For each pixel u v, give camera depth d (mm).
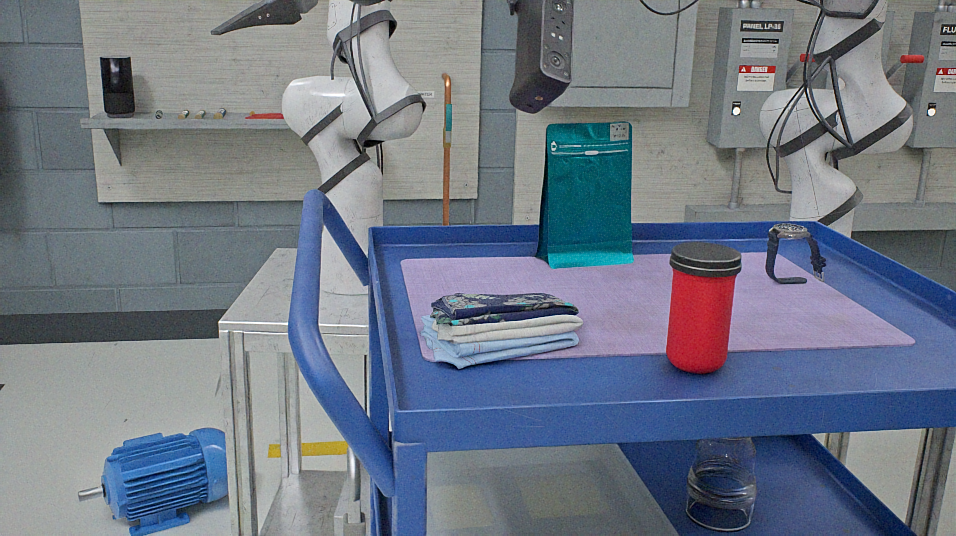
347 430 795
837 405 856
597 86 3050
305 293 870
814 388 934
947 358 1019
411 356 988
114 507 2106
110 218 3106
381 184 1713
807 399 850
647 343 1032
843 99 1628
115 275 3160
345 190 1672
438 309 1047
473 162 3202
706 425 842
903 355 1024
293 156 3108
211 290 3222
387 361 900
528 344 986
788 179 3388
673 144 3286
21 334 3172
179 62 2970
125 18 2909
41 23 2897
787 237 1213
